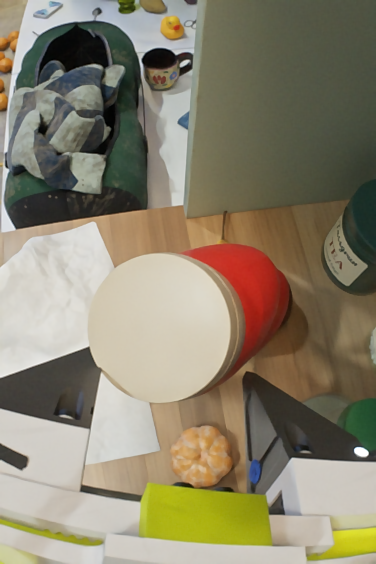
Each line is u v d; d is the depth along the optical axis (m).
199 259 0.185
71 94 0.789
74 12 1.255
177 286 0.155
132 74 0.936
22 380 0.134
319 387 0.475
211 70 0.320
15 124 0.789
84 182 0.736
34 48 0.895
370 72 0.341
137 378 0.156
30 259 0.461
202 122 0.376
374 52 0.317
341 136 0.428
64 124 0.727
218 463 0.402
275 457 0.140
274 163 0.456
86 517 0.093
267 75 0.334
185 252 0.194
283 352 0.486
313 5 0.267
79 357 0.162
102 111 0.832
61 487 0.099
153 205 1.009
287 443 0.137
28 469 0.100
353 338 0.497
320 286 0.517
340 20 0.282
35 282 0.458
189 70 1.108
